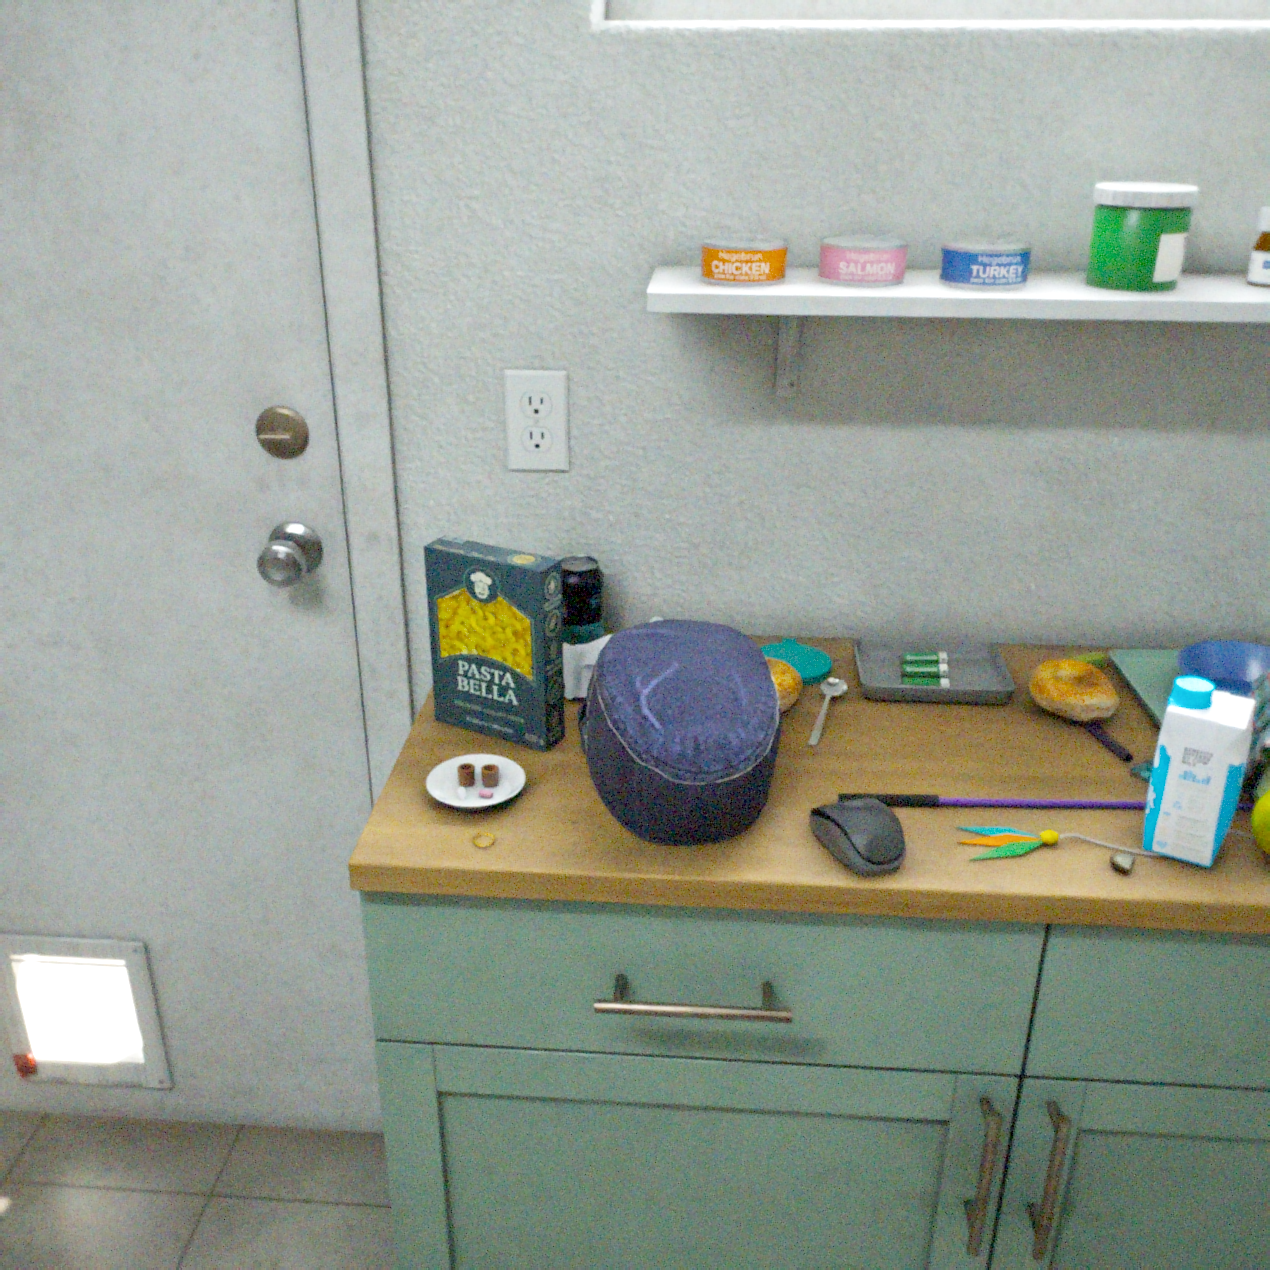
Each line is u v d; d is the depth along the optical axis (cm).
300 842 166.1
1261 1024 107.7
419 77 125.9
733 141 126.2
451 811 113.1
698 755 102.1
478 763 118.6
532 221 130.8
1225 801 102.8
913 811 113.3
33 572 152.4
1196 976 106.2
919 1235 122.2
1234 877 104.2
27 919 175.0
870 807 106.8
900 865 105.1
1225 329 130.2
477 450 141.6
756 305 116.1
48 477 147.1
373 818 112.0
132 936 174.8
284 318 137.2
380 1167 182.8
